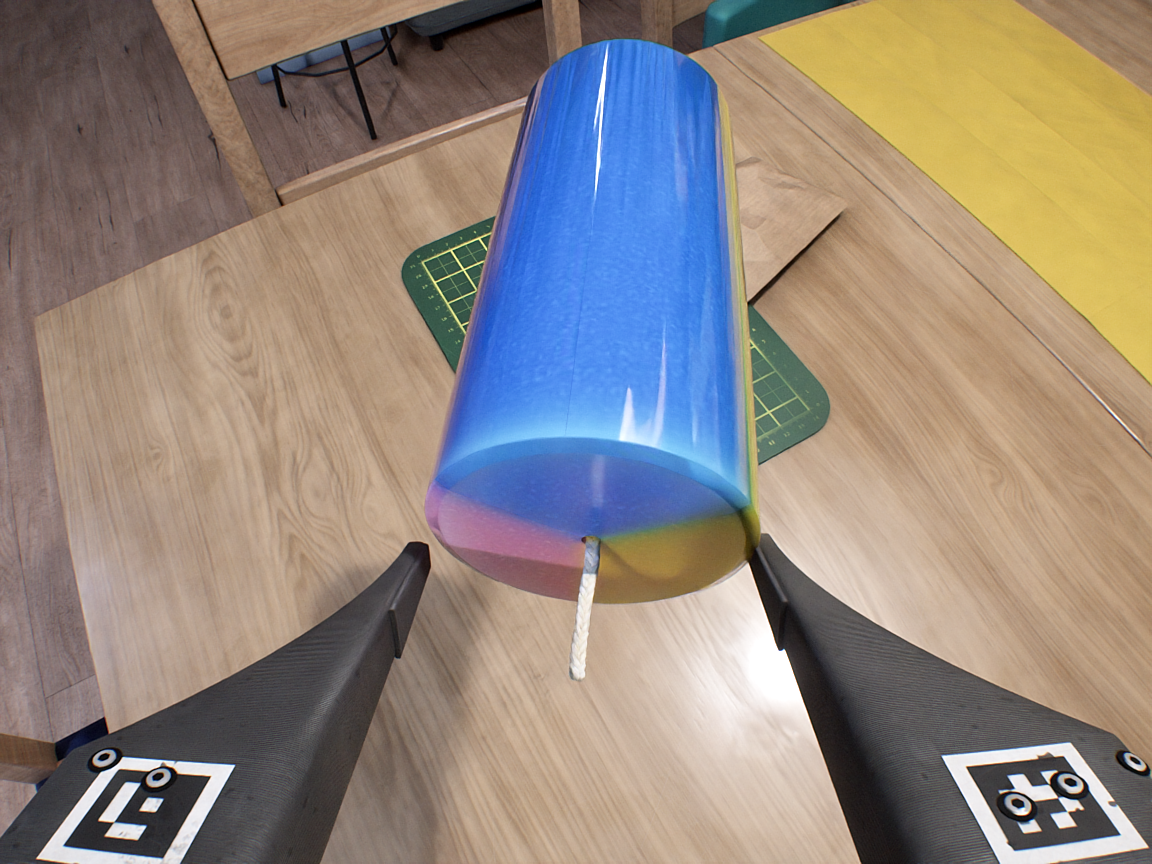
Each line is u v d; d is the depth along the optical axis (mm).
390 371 553
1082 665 416
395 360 558
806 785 395
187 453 525
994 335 545
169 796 86
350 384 549
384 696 432
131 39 2228
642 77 204
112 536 493
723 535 150
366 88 1978
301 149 1857
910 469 491
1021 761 85
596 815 394
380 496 500
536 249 166
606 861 381
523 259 166
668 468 133
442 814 397
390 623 136
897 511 476
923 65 723
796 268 586
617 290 152
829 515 477
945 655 427
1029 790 81
